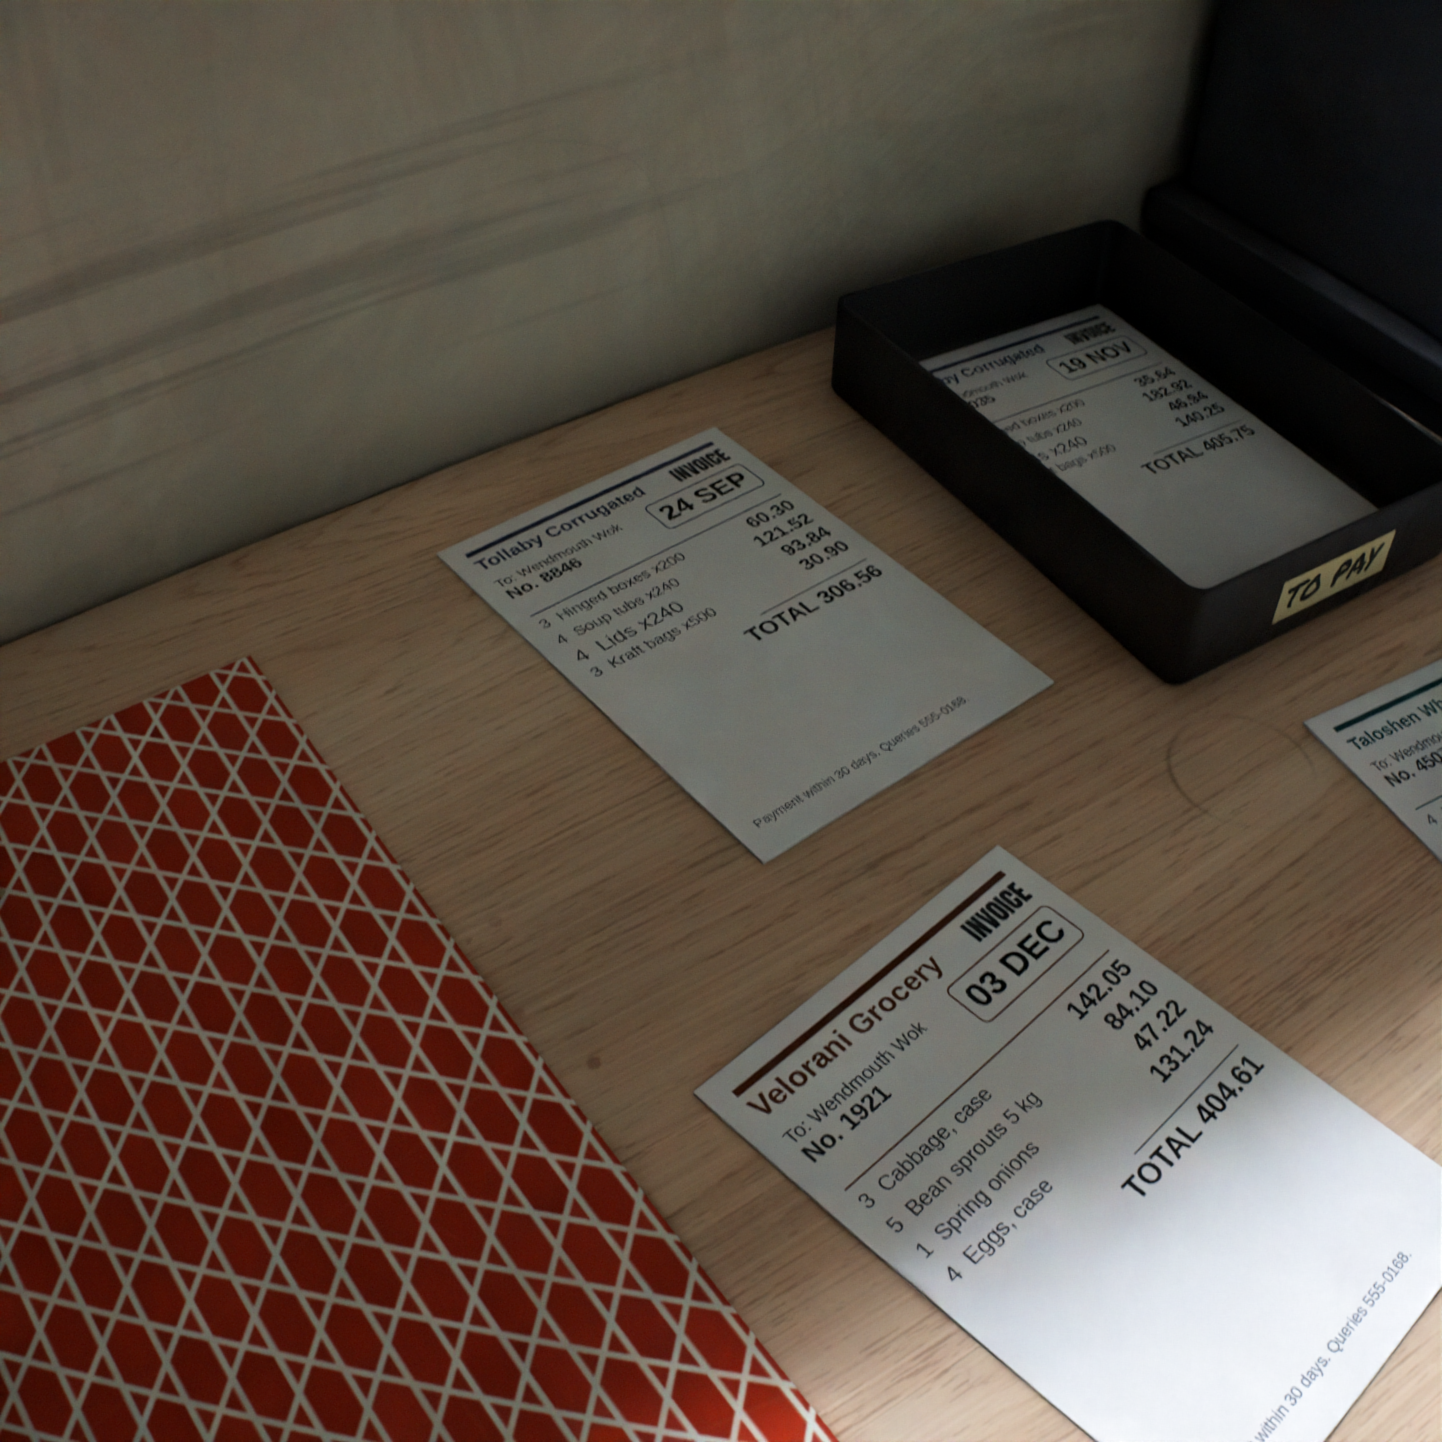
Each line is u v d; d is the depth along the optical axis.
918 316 0.797
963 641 0.672
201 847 0.582
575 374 0.763
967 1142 0.511
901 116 0.783
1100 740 0.638
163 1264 0.469
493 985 0.549
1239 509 0.730
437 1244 0.480
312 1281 0.469
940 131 0.804
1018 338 0.820
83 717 0.628
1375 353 0.836
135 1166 0.492
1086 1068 0.532
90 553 0.661
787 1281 0.478
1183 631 0.639
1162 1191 0.500
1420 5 0.744
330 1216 0.484
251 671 0.646
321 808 0.598
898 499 0.738
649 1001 0.547
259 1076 0.517
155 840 0.584
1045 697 0.654
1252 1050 0.538
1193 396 0.792
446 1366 0.453
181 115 0.571
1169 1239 0.488
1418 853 0.602
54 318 0.589
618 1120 0.515
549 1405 0.446
